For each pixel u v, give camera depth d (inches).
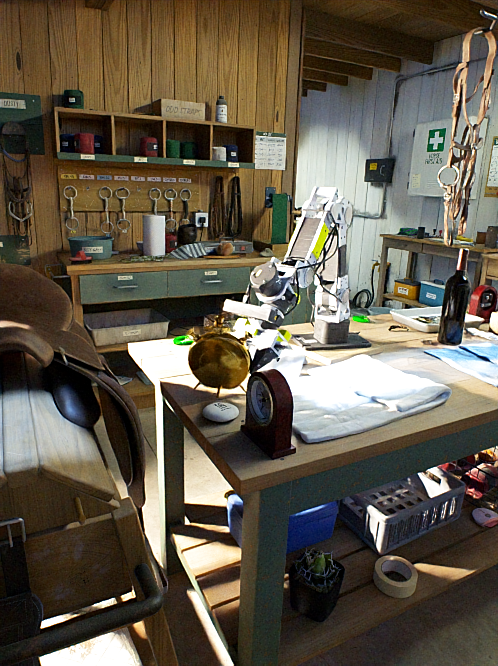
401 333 62.17
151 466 85.63
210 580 49.39
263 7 112.06
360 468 37.77
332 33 141.31
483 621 55.63
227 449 33.04
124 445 35.16
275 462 31.66
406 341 58.87
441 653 51.50
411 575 48.84
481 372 48.61
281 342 39.74
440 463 42.76
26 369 35.61
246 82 115.42
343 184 211.61
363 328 63.87
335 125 211.89
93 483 25.31
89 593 27.93
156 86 106.21
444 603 58.19
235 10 109.32
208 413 36.44
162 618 29.07
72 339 36.80
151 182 111.06
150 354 51.15
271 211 128.60
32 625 24.40
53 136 95.65
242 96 115.96
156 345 54.11
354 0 128.00
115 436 38.80
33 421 27.92
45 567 26.11
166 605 56.81
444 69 157.44
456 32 148.79
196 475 83.47
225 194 121.20
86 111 92.90
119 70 101.81
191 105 104.97
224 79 112.79
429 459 41.78
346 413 37.97
